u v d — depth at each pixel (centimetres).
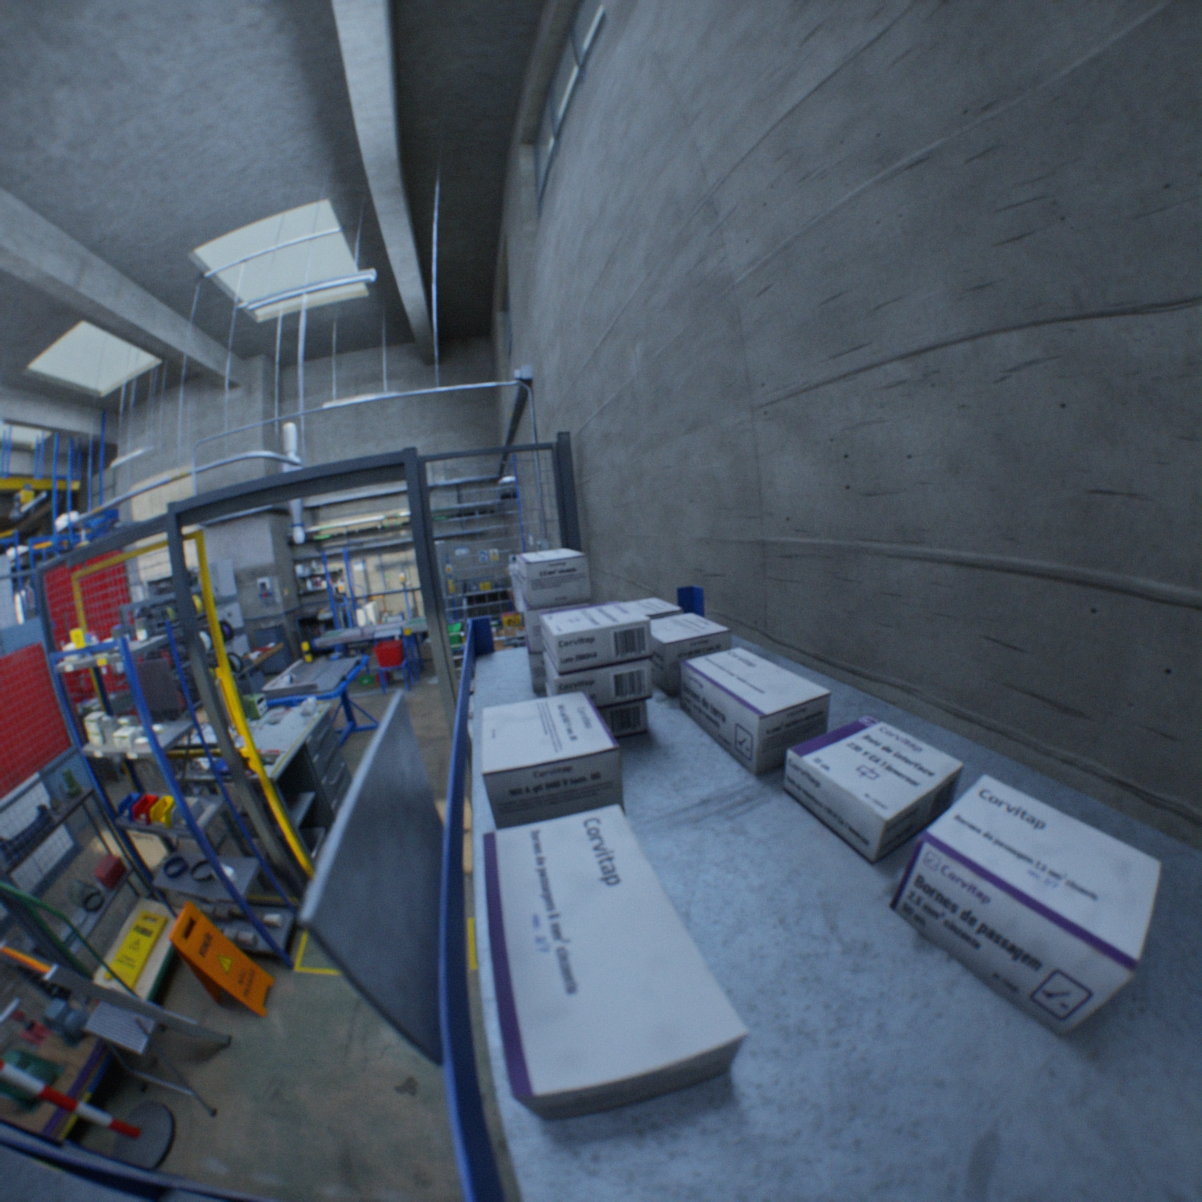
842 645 47.6
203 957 77.8
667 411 84.3
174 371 432.2
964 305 21.9
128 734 92.2
